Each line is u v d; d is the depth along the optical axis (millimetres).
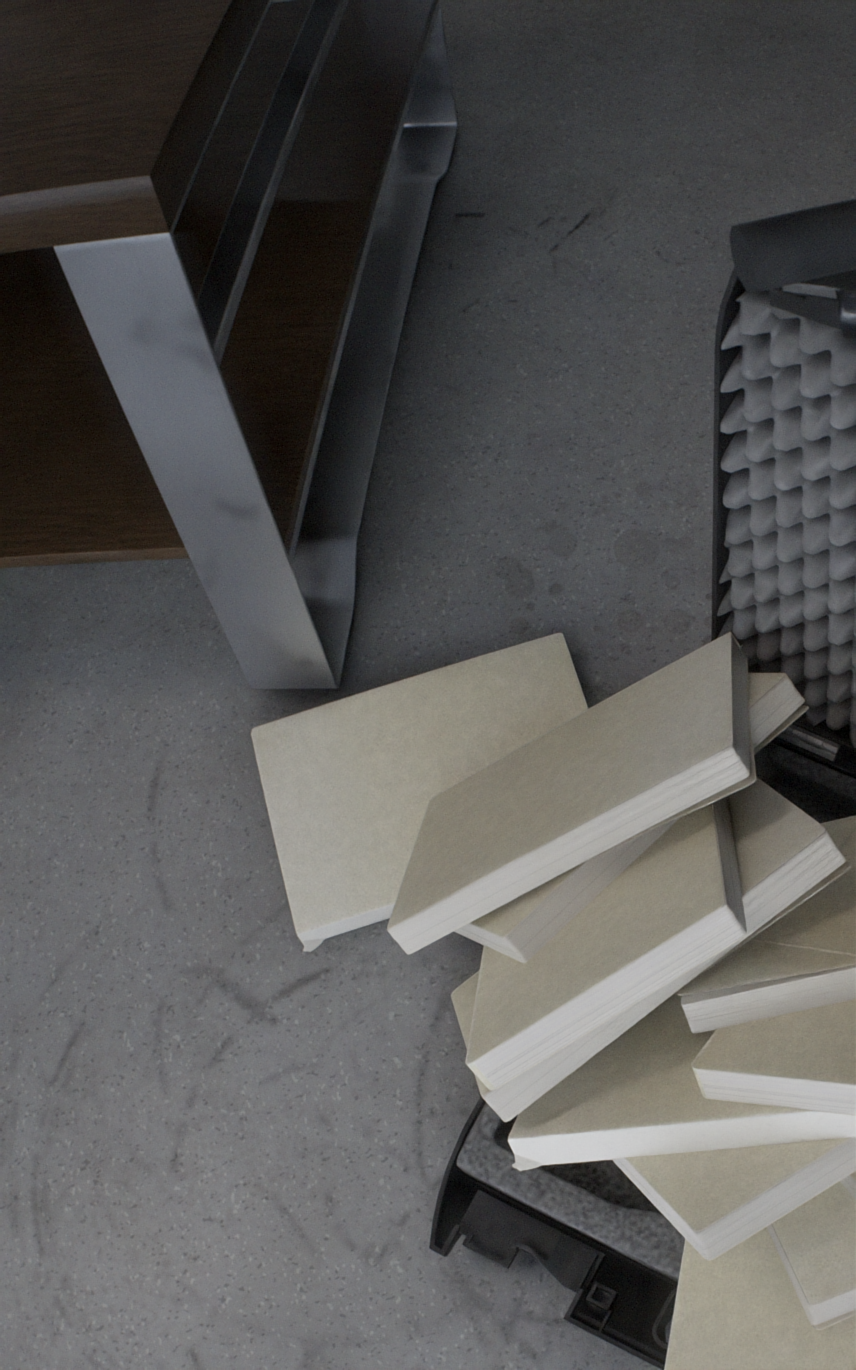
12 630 1017
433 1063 902
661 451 1050
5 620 1021
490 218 1142
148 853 953
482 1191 842
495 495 1041
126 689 996
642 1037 801
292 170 949
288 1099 896
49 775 975
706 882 725
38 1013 918
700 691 816
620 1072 781
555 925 786
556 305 1104
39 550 830
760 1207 703
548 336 1092
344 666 996
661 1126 736
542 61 1219
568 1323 849
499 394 1073
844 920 764
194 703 990
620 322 1096
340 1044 907
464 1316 852
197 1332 850
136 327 652
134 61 598
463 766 944
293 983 921
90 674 1001
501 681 963
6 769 978
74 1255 866
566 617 1004
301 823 934
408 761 946
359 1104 894
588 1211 830
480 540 1027
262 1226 871
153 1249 867
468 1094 895
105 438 860
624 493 1038
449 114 1167
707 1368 750
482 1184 860
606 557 1020
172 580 1026
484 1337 847
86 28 613
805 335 632
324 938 929
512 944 777
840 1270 733
